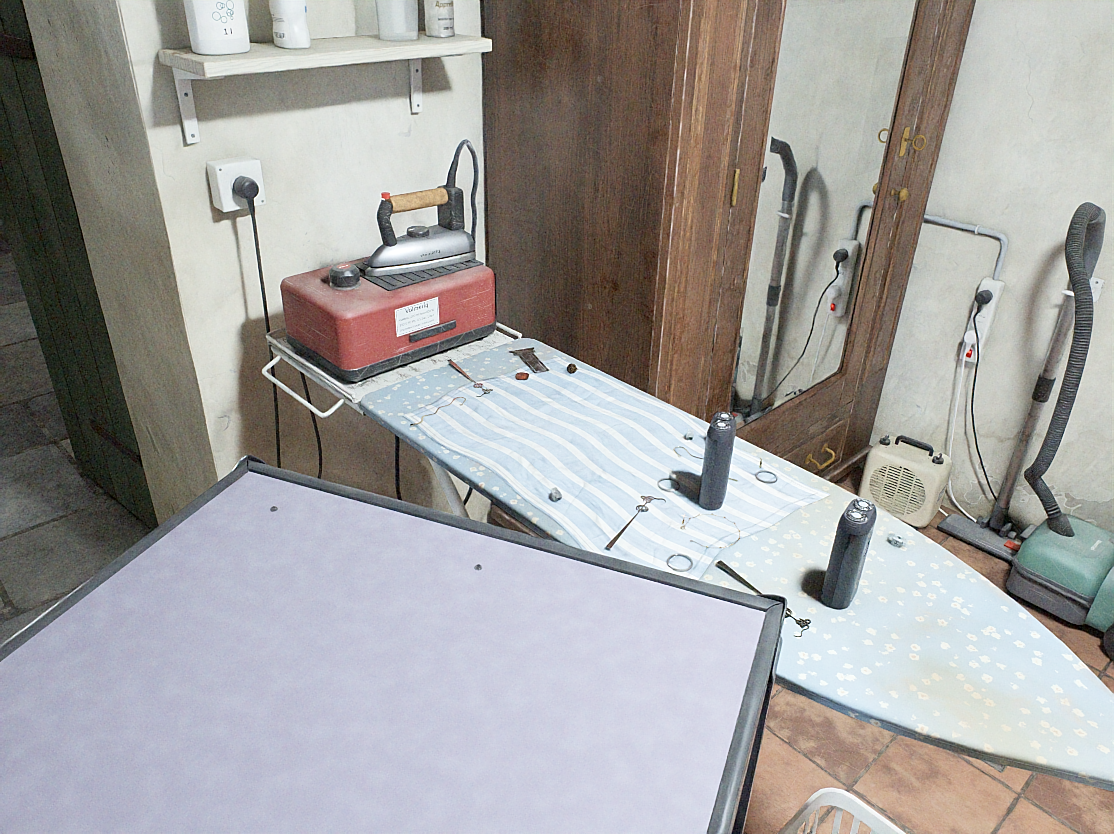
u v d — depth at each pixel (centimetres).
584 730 61.1
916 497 250.3
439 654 67.2
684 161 154.9
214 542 78.6
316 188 168.9
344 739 60.0
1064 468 236.0
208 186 154.2
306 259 173.3
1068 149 210.0
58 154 188.8
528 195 186.3
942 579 103.6
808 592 101.1
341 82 164.2
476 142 191.4
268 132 158.0
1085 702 87.5
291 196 165.9
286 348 155.0
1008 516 249.5
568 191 176.7
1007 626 96.8
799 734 190.0
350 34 161.8
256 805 55.4
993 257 231.4
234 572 75.1
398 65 171.1
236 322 168.1
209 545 78.2
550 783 57.3
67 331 229.0
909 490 257.0
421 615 70.9
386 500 84.1
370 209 179.1
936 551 108.3
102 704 62.2
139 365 195.0
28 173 205.1
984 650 93.5
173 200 150.9
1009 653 93.2
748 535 110.3
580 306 185.7
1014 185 221.7
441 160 186.8
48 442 287.0
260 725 60.9
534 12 167.2
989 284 230.4
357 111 168.8
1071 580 214.0
